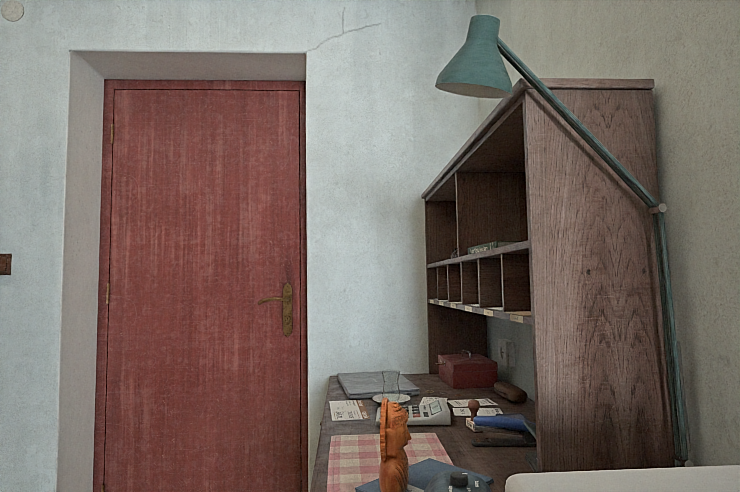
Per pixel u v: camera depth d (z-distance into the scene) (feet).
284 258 7.174
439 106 6.581
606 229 2.762
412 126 6.539
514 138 3.614
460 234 4.624
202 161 7.219
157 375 6.943
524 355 5.071
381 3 6.650
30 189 6.186
